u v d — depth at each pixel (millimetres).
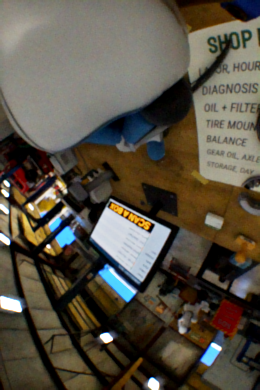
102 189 669
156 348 3935
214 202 308
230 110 159
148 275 294
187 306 1301
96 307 6086
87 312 5412
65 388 1322
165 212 512
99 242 416
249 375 750
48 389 1133
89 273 3888
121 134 80
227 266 1746
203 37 108
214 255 1819
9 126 1088
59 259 9216
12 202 10020
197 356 3160
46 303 4216
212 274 2812
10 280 3698
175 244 3096
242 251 271
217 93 155
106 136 77
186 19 100
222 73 130
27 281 4519
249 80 112
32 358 1680
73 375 1852
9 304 1992
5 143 3219
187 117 220
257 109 129
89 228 4342
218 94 155
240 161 199
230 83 132
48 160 2431
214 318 919
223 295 952
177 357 3226
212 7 70
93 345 3577
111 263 362
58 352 2401
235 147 191
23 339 2051
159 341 4141
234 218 288
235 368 1066
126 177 536
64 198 5004
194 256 2824
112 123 76
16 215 9553
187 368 2893
